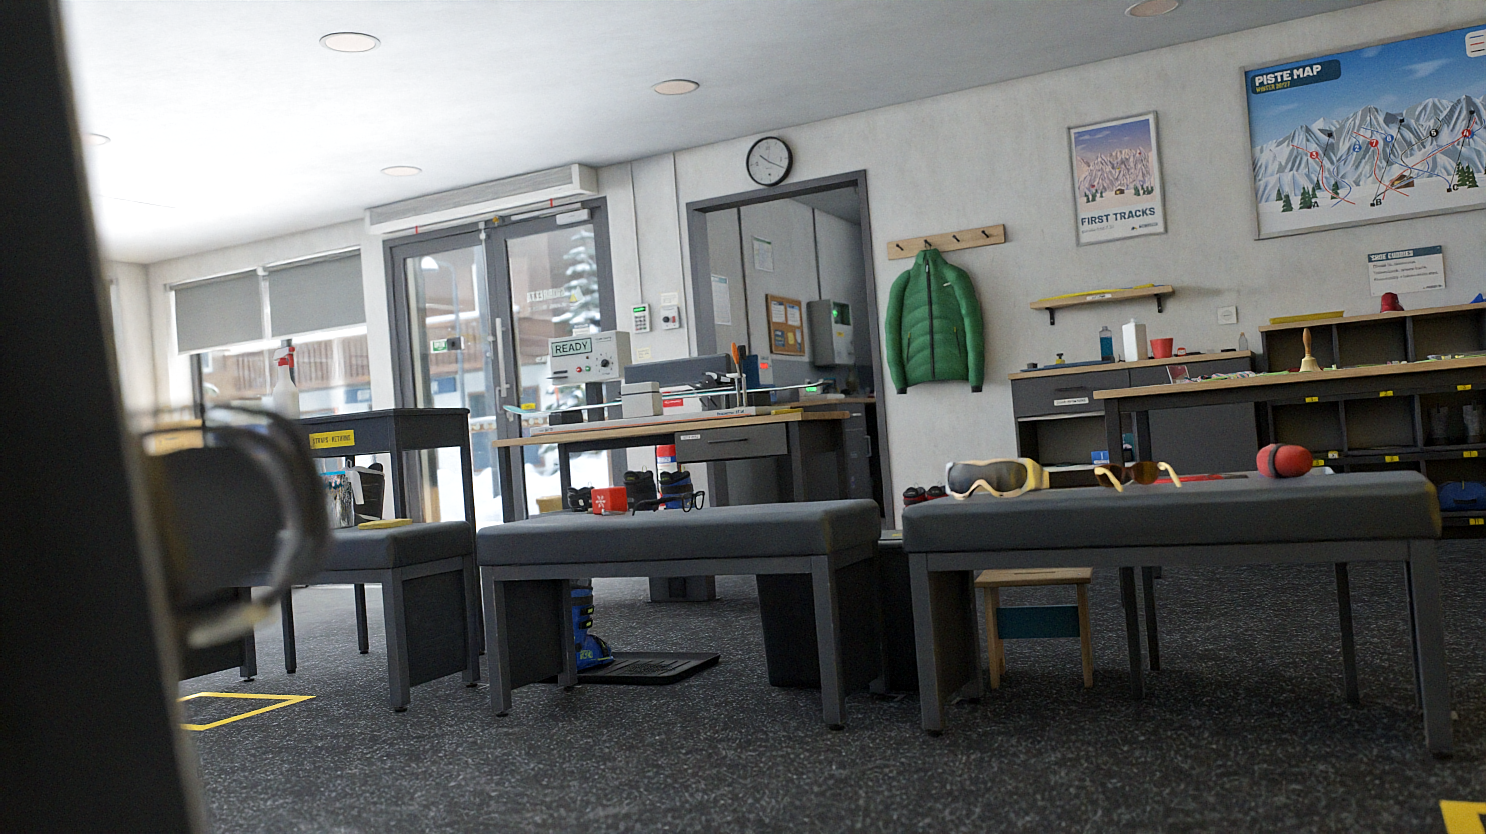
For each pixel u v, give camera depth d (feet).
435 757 8.690
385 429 12.328
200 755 9.365
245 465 2.597
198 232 27.357
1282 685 8.821
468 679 11.300
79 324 2.129
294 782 8.296
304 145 20.925
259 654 14.625
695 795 7.219
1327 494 6.957
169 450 2.615
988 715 8.624
